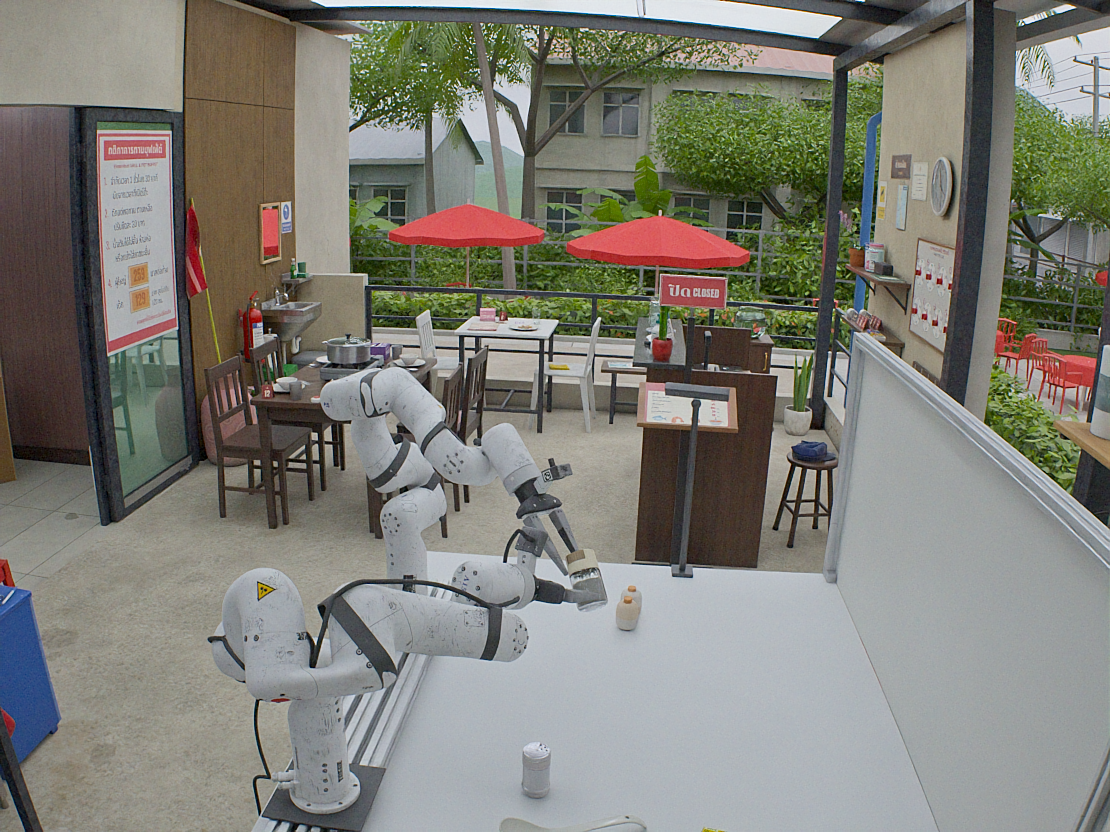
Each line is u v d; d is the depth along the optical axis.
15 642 2.650
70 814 2.467
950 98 3.923
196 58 5.158
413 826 1.456
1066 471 5.277
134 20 4.276
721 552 4.508
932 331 4.241
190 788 2.693
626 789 1.574
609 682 1.929
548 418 7.072
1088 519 1.015
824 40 6.071
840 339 9.959
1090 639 0.991
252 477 5.254
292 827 1.405
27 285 5.335
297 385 4.550
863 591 2.130
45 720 2.804
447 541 4.747
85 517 4.819
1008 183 3.468
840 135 6.306
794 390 6.752
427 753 1.662
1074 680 1.019
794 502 4.941
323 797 1.413
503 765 1.636
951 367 3.651
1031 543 1.207
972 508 1.459
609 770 1.629
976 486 1.447
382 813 1.484
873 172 6.374
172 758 2.835
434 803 1.520
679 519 4.165
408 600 1.187
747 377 4.222
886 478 2.004
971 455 1.479
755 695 1.880
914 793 1.530
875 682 1.919
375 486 1.970
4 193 5.156
